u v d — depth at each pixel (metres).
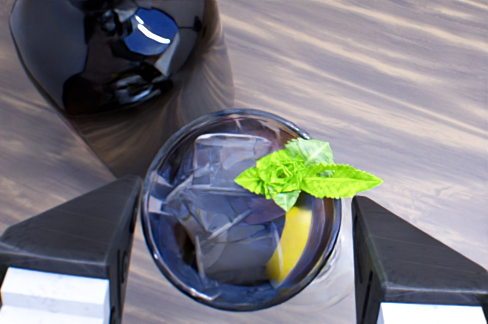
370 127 0.558
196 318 0.504
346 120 0.558
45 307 0.166
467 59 0.582
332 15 0.583
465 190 0.550
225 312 0.507
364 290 0.207
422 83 0.573
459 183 0.552
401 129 0.560
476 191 0.551
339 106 0.561
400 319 0.182
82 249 0.176
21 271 0.170
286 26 0.576
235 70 0.562
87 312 0.168
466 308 0.189
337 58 0.572
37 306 0.166
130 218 0.209
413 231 0.220
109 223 0.194
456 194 0.549
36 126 0.533
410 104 0.567
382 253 0.202
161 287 0.508
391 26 0.584
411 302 0.187
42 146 0.529
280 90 0.560
